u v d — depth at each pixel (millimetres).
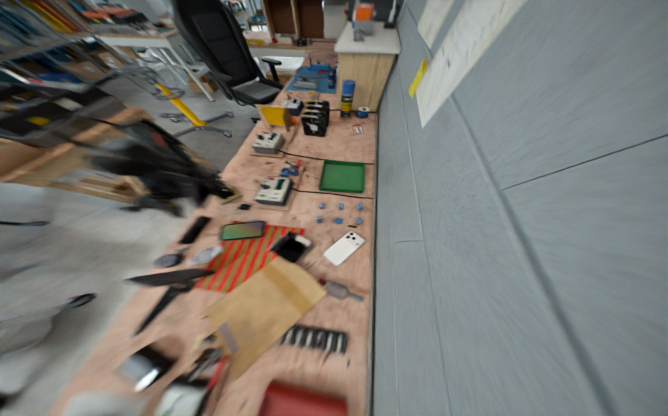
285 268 443
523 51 144
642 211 75
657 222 71
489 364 126
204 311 397
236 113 2217
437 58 302
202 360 325
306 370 340
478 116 182
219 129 1863
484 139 169
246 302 404
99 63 2750
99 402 317
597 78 96
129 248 1205
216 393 315
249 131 1992
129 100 2425
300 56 1578
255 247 481
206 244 488
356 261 460
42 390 814
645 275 71
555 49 120
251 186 609
